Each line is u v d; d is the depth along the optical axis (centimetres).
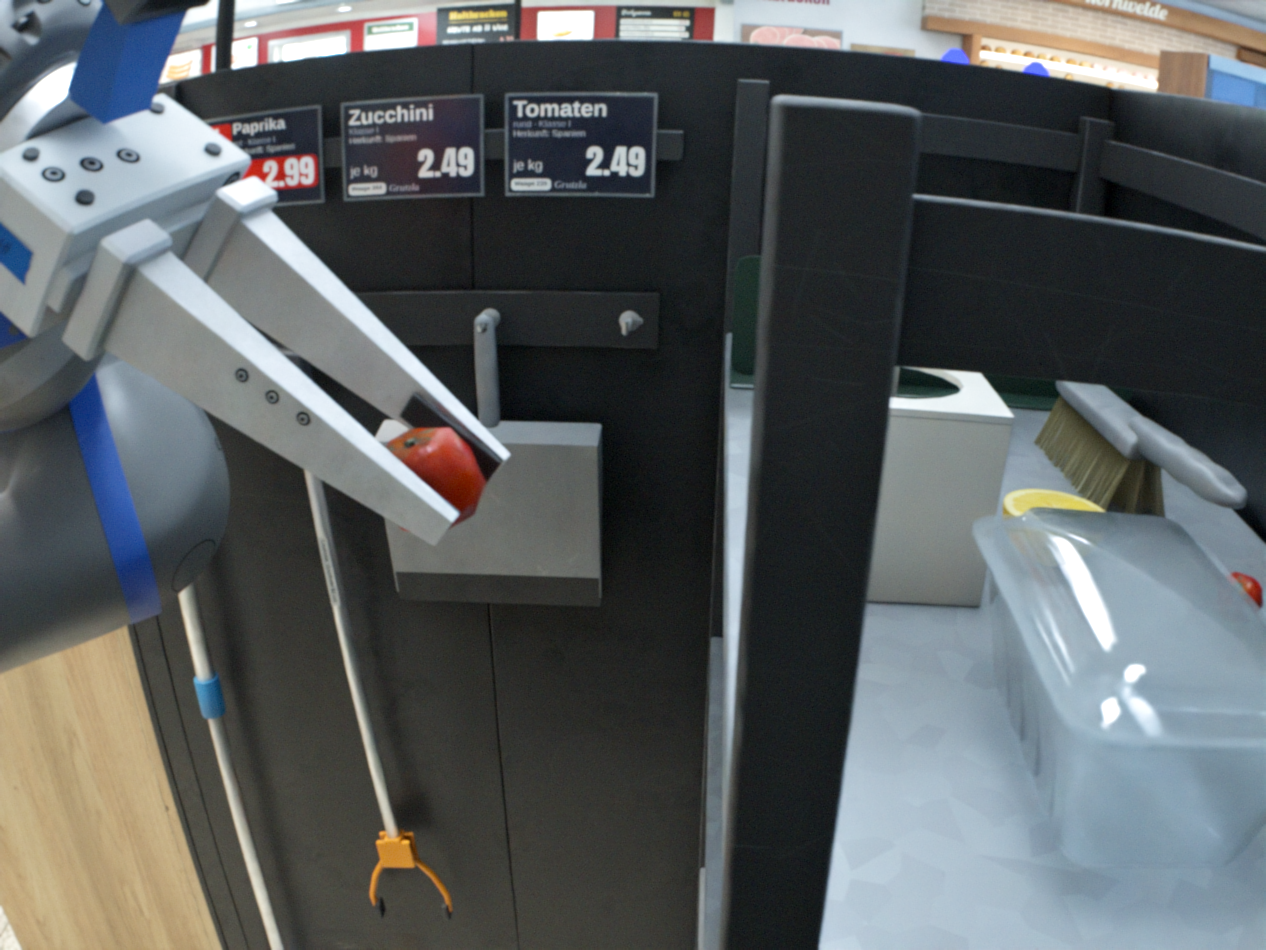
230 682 135.0
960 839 41.2
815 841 30.1
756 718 27.9
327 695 136.2
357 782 143.9
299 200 97.9
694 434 118.2
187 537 55.9
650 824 147.9
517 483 114.2
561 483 114.3
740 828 29.8
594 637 132.0
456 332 110.2
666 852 150.7
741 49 95.9
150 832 149.4
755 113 95.2
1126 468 68.9
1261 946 36.4
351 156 95.6
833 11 1053.0
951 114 99.3
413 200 103.4
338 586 122.4
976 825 41.9
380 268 107.2
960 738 47.1
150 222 22.9
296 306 27.6
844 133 20.2
